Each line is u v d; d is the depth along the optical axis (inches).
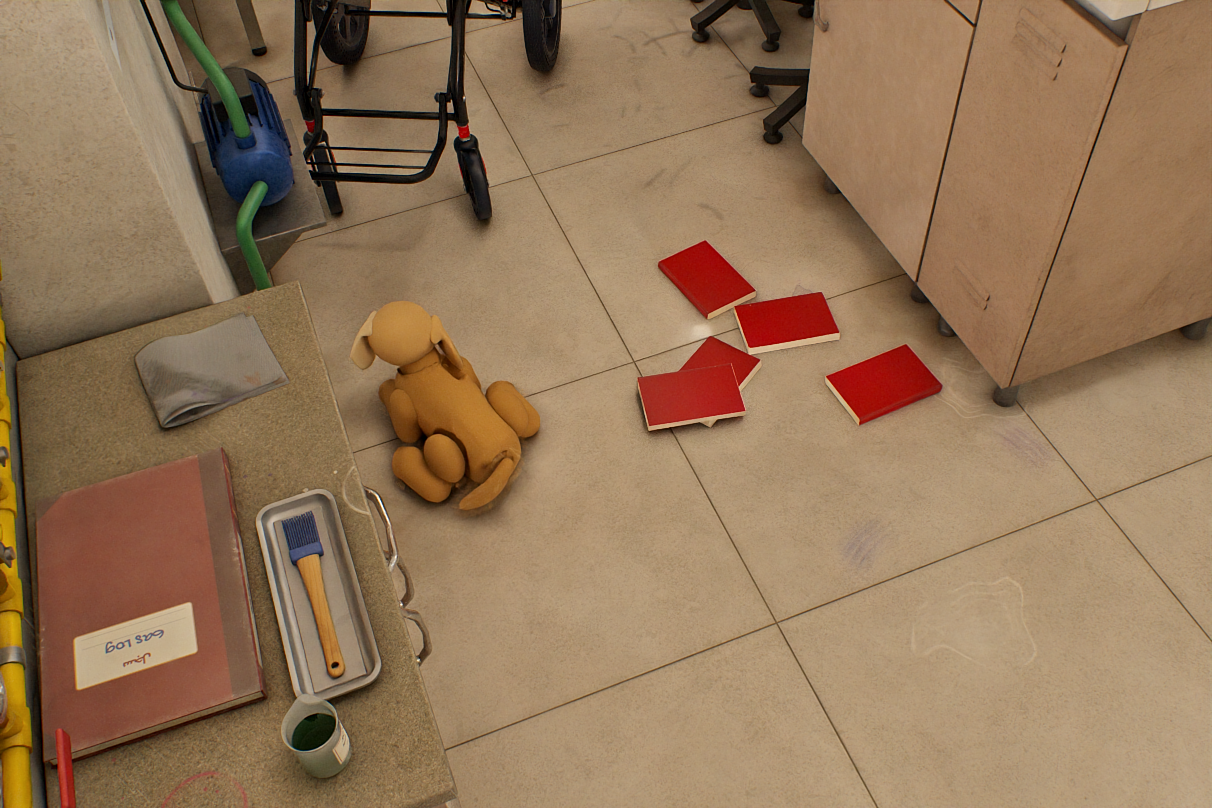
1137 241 69.71
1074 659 68.61
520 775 65.55
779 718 67.06
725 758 65.67
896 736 66.06
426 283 91.44
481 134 103.33
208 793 43.47
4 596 39.82
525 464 79.60
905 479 77.42
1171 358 83.16
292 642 47.07
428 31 114.24
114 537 50.15
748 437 80.26
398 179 86.39
